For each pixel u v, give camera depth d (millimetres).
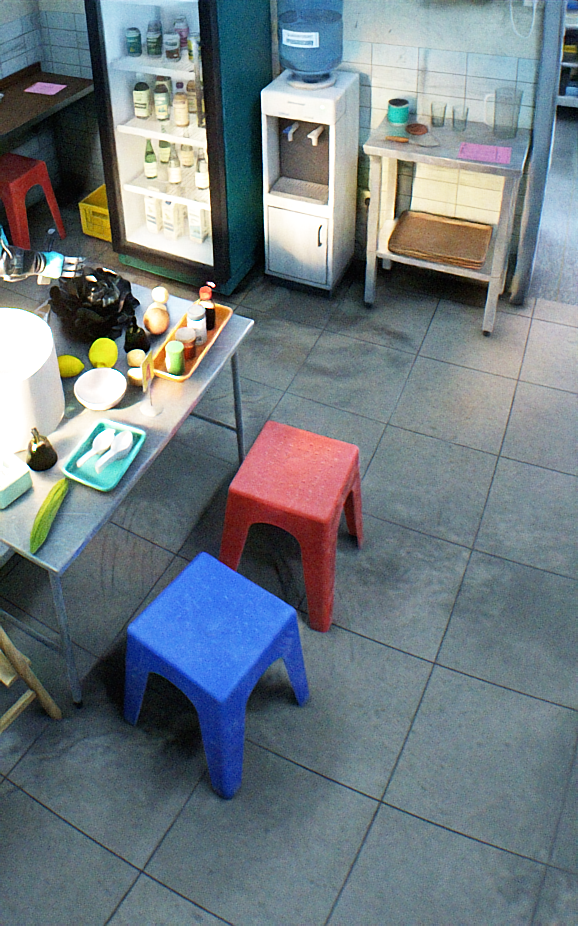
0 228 1692
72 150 4202
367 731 1376
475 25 2723
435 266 2758
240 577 1450
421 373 2572
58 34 3986
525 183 2779
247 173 3153
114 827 1215
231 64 2907
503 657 1490
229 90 2915
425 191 3045
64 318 1970
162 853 1152
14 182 3454
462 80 2816
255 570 1878
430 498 2031
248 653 1268
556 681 1391
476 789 1186
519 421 2263
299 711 1454
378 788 1237
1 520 1386
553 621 1552
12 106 3582
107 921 1012
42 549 1313
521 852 1026
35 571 1930
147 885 1085
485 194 2892
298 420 2436
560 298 2846
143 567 1924
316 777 1286
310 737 1384
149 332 1959
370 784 1249
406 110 2874
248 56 3035
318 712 1444
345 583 1795
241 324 1954
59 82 3856
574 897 905
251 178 3196
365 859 1086
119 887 1083
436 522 1942
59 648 1468
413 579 1770
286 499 1647
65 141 4212
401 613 1675
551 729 1278
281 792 1263
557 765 1191
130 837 1191
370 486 2116
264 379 2657
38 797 1289
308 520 1597
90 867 1128
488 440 2211
